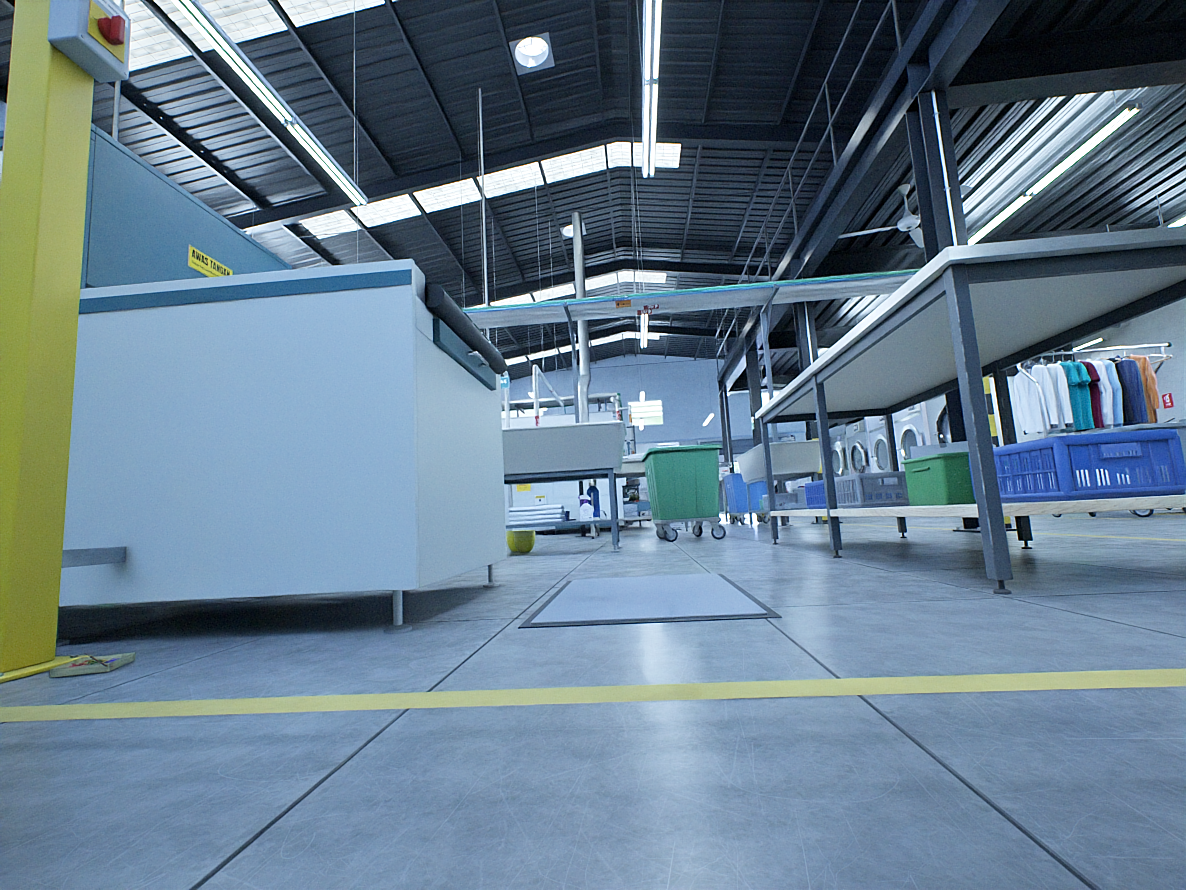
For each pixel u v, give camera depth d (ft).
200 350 4.668
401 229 39.057
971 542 9.684
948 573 5.886
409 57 25.823
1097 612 3.632
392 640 3.988
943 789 1.534
